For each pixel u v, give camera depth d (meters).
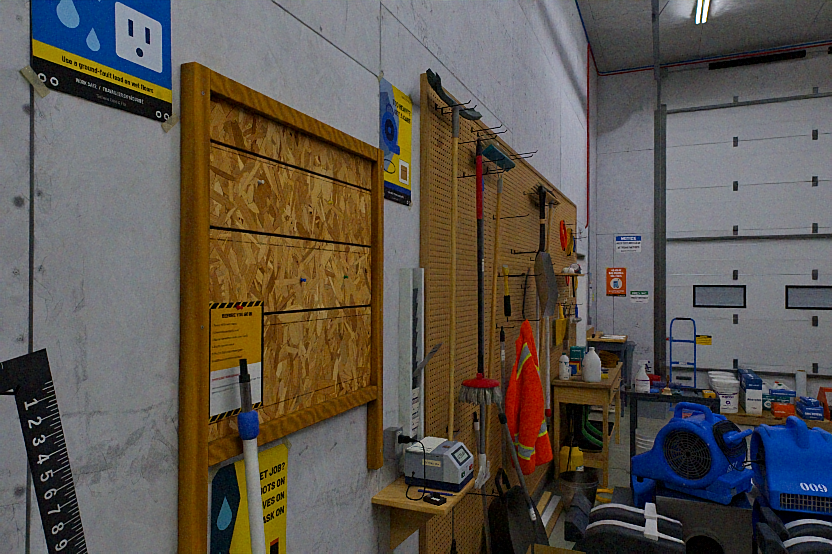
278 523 1.502
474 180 2.982
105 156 1.041
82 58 0.998
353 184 1.844
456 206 2.467
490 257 3.258
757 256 7.805
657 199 8.246
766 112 7.779
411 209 2.301
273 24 1.487
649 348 8.380
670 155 8.241
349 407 1.767
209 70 1.221
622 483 4.902
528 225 4.178
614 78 8.602
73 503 0.815
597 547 2.922
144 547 1.120
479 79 3.149
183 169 1.194
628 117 8.520
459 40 2.840
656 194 8.354
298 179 1.561
